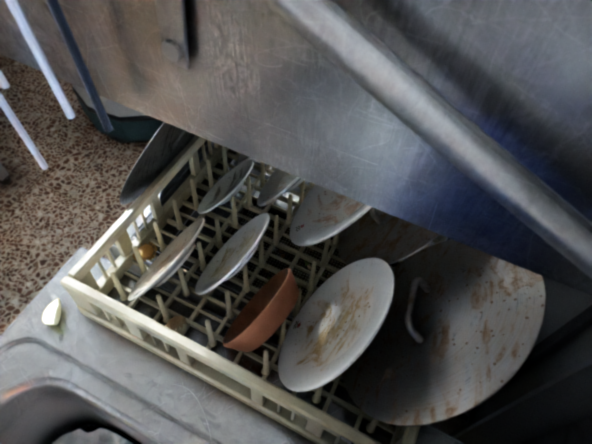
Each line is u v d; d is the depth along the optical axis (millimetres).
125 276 764
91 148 2052
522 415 566
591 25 230
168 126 702
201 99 413
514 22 244
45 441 802
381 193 395
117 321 670
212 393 665
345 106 340
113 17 386
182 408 654
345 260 738
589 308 447
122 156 2030
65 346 700
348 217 659
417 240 643
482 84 278
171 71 403
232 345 614
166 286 873
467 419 681
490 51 261
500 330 520
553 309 552
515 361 486
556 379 471
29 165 1994
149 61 407
